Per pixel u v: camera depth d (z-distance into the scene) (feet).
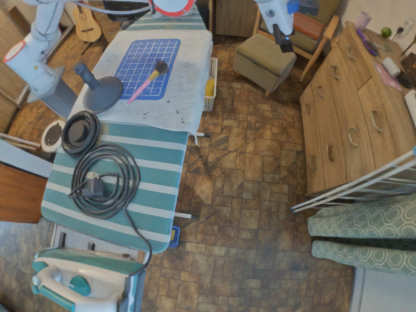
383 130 1.807
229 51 5.751
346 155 2.600
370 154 2.036
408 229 1.222
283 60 3.967
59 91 2.192
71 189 1.172
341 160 2.727
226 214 3.921
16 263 3.260
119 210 1.136
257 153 4.419
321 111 3.552
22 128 4.851
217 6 4.834
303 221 3.810
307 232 3.714
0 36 3.493
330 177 3.003
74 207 1.142
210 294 3.293
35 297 2.974
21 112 5.124
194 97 1.437
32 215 3.342
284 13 0.958
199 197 4.061
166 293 3.294
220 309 3.162
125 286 0.753
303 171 4.238
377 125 1.922
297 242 3.645
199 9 5.547
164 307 3.172
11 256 3.315
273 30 1.105
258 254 3.590
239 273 3.452
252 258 3.563
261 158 4.372
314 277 3.323
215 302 3.224
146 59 1.625
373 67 1.913
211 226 3.831
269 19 1.021
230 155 4.408
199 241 3.717
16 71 1.500
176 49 1.667
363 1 3.100
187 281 3.400
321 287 3.218
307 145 4.127
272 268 3.464
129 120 1.376
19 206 2.962
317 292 3.182
